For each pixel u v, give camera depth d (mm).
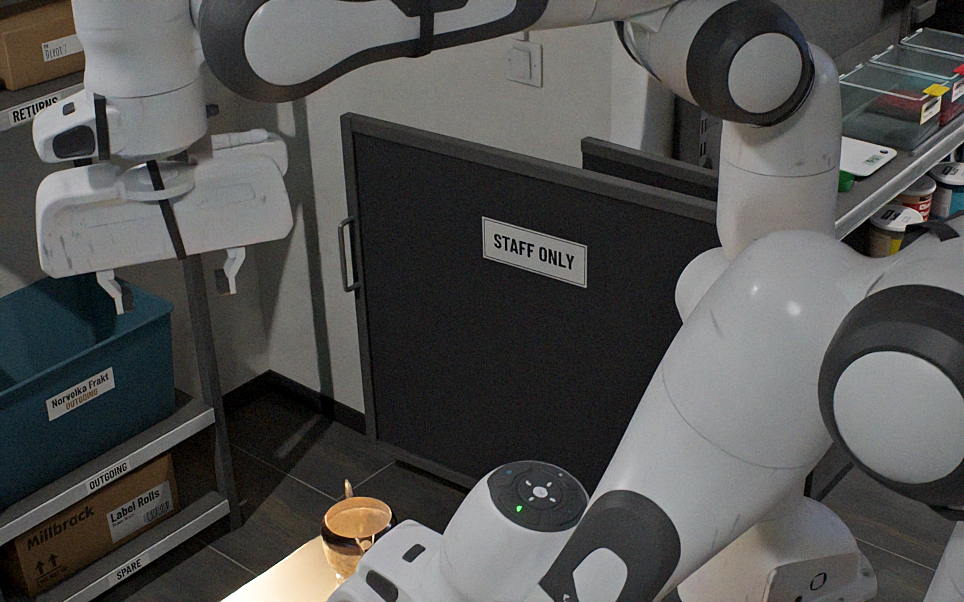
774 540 1371
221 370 3405
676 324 2442
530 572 911
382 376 2993
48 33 2338
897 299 605
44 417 2552
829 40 3009
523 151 2647
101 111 951
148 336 2699
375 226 2804
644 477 762
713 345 721
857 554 1438
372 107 2881
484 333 2745
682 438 748
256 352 3487
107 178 1007
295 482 3200
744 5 1048
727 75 1042
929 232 702
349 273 3160
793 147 1158
